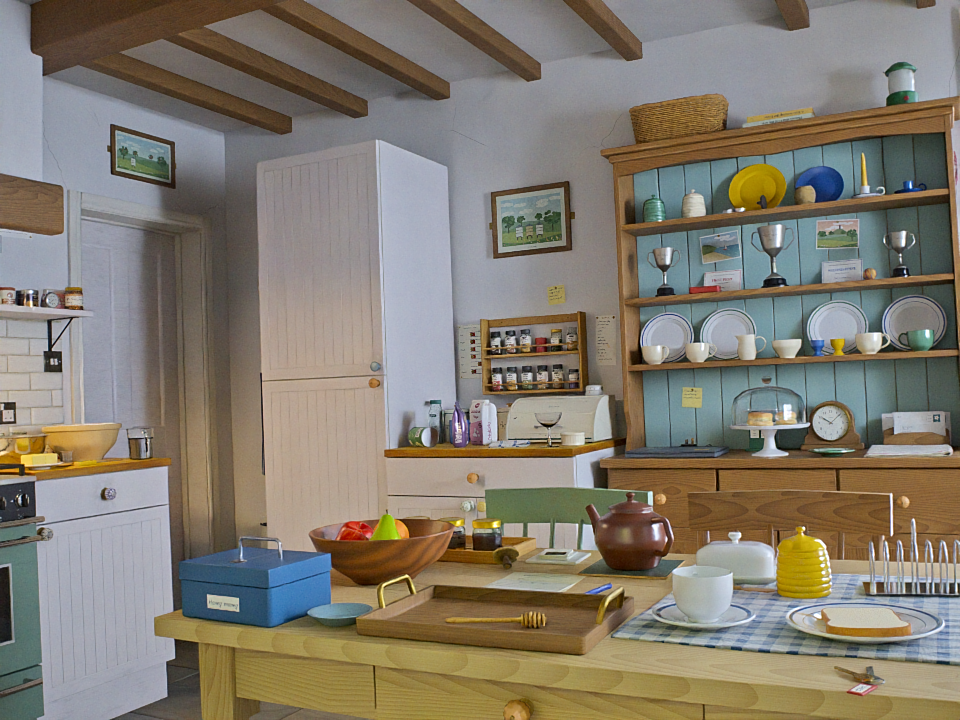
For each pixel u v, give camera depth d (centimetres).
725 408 345.7
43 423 361.9
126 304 423.4
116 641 317.4
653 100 361.8
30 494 286.4
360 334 354.5
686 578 130.6
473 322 397.7
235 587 145.3
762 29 342.3
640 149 338.9
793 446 334.1
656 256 342.3
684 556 188.4
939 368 311.8
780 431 336.3
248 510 454.5
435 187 391.5
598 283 371.6
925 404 313.8
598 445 334.6
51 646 293.8
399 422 357.3
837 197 323.6
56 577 297.2
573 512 207.5
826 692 103.1
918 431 307.1
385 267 353.7
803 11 320.2
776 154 337.7
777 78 339.8
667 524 169.4
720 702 108.6
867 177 323.0
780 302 336.7
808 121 311.1
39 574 291.5
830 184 326.9
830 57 331.1
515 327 388.5
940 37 313.9
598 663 117.7
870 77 324.7
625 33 344.9
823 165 330.1
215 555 156.8
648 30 351.1
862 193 310.5
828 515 181.5
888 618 124.0
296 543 367.9
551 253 381.2
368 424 352.5
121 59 350.9
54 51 301.8
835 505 180.8
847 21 328.3
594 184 372.9
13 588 279.0
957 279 293.1
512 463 323.3
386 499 348.4
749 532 300.7
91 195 386.6
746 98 345.1
